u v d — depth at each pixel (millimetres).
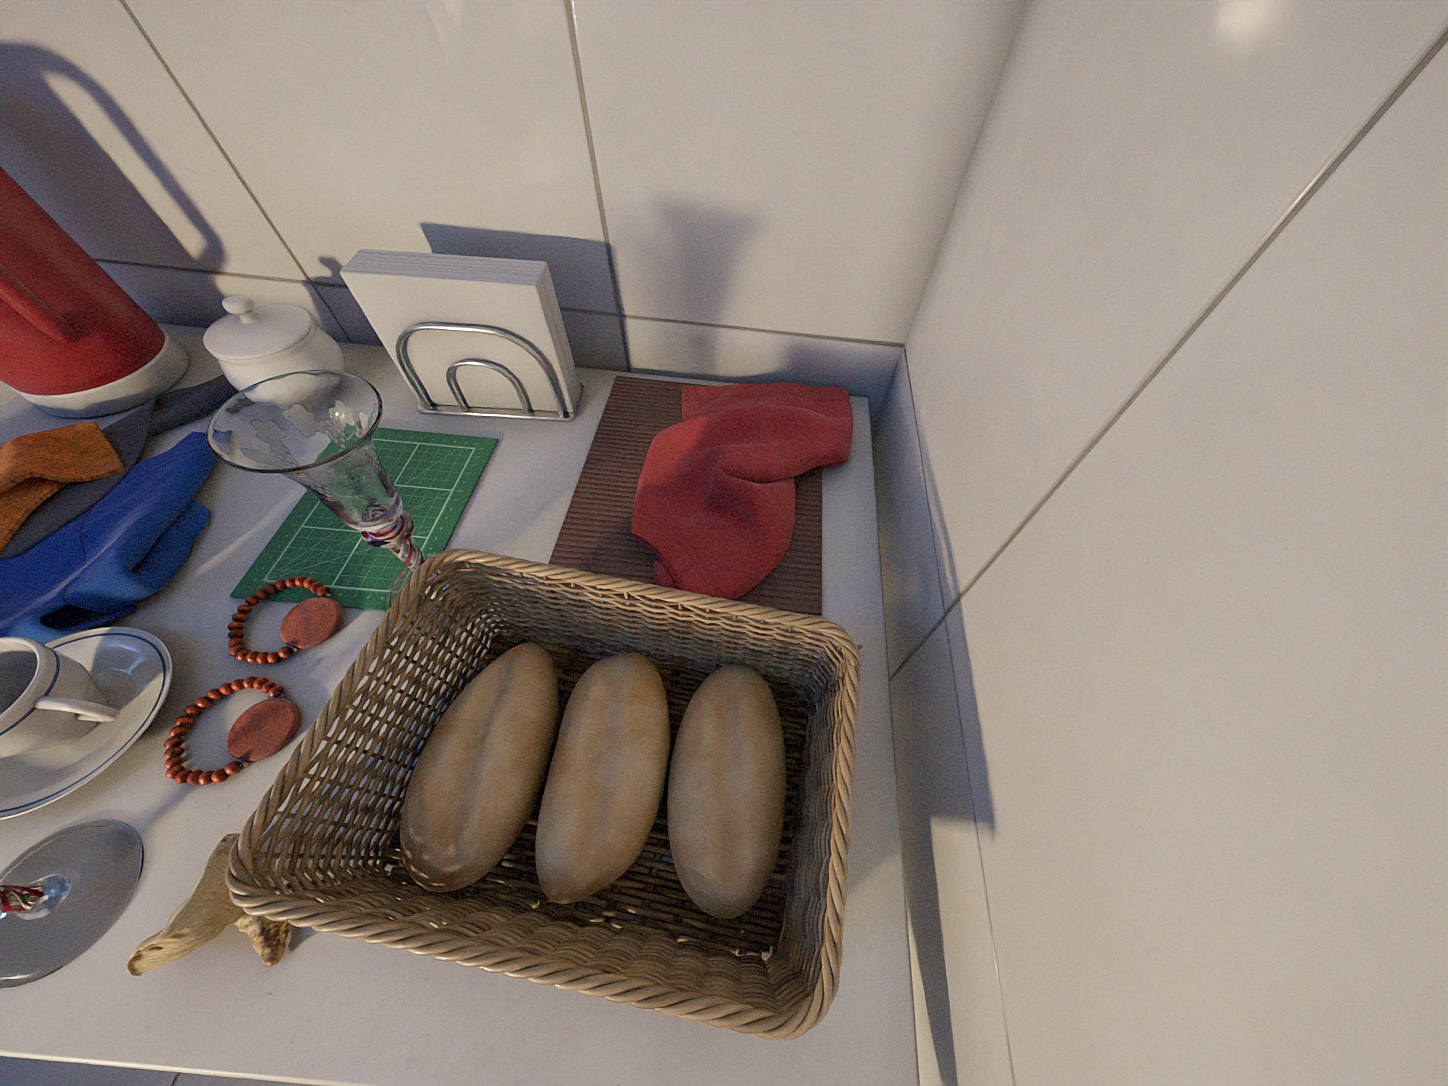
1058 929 190
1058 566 213
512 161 390
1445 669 94
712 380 544
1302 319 125
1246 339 139
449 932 205
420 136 381
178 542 374
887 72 330
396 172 402
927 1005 295
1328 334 119
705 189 394
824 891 222
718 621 297
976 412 310
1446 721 93
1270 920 119
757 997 206
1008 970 219
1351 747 107
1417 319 103
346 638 352
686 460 440
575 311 491
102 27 343
